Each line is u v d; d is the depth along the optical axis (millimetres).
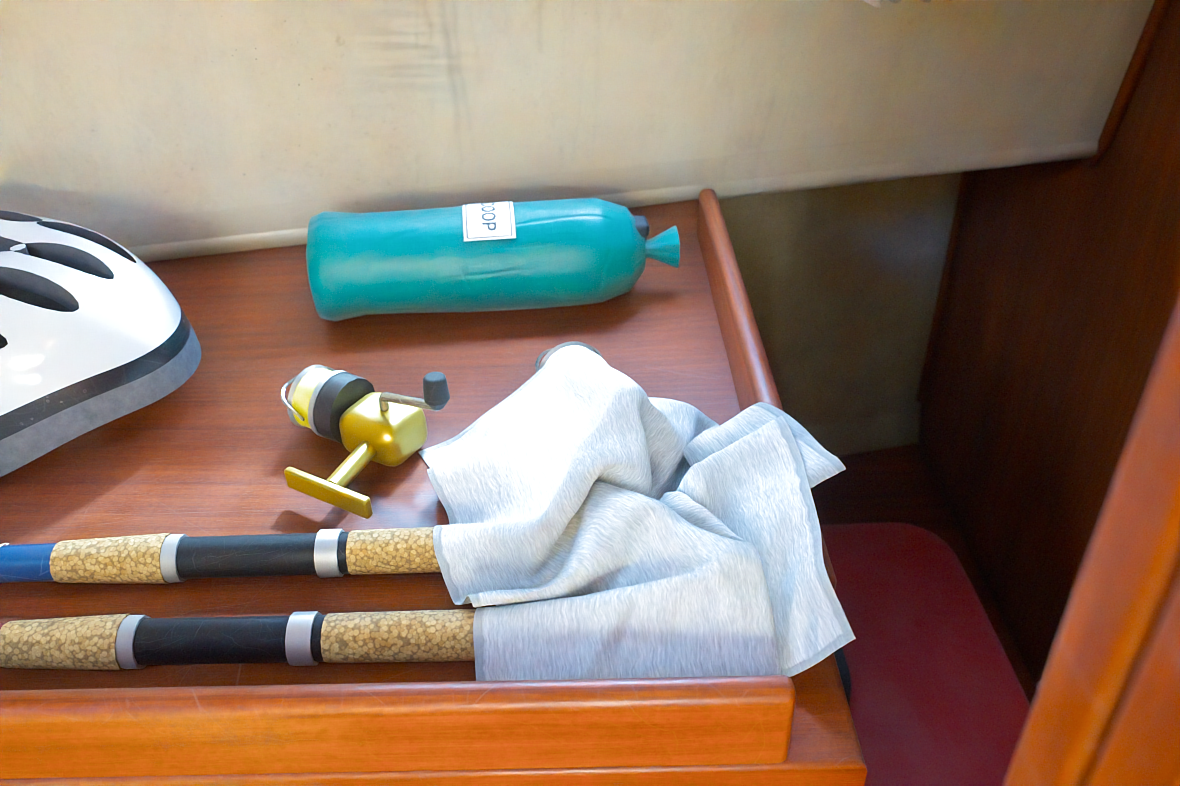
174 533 568
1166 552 166
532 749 425
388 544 523
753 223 1382
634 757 429
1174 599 163
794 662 465
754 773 433
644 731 419
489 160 885
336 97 811
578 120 878
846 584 1087
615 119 886
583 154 904
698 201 966
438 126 850
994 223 1338
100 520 579
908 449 1656
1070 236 1128
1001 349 1324
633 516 494
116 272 625
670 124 903
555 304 771
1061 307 1153
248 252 888
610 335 749
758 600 462
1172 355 161
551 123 874
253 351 740
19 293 729
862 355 1561
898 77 925
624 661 467
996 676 979
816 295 1476
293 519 577
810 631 463
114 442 645
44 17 716
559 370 630
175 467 621
